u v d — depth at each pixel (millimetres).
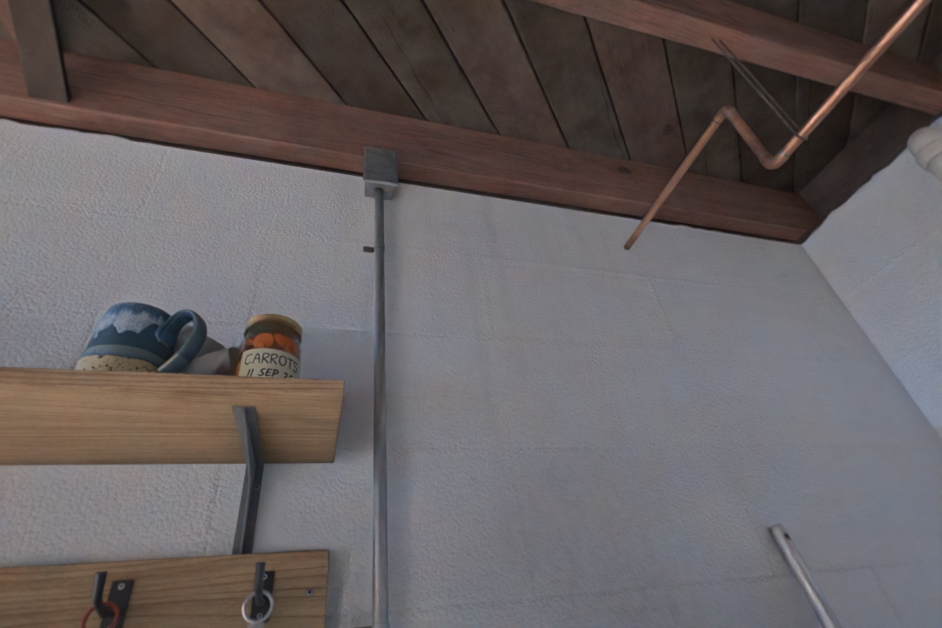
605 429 809
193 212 846
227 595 520
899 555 817
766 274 1228
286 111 1051
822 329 1150
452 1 977
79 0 914
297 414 523
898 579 789
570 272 1026
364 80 1088
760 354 1034
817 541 789
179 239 804
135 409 477
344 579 577
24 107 874
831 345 1122
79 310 687
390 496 649
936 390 1042
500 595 612
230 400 483
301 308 788
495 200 1104
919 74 1106
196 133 948
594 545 684
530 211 1115
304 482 630
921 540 849
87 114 896
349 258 881
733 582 709
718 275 1168
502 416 770
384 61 1064
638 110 1222
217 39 988
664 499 760
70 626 472
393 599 578
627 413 842
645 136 1287
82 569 500
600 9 843
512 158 1184
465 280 928
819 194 1449
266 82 1068
